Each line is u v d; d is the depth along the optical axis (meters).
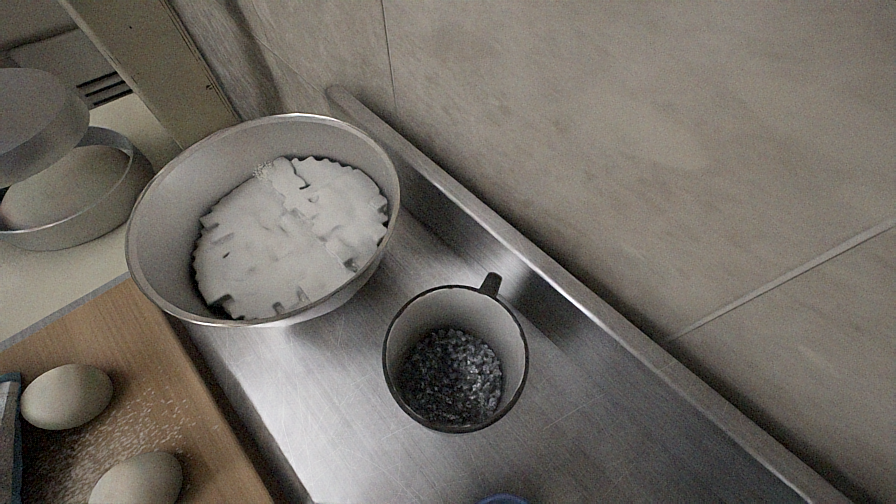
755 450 0.203
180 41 0.480
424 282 0.343
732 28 0.127
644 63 0.155
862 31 0.107
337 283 0.286
